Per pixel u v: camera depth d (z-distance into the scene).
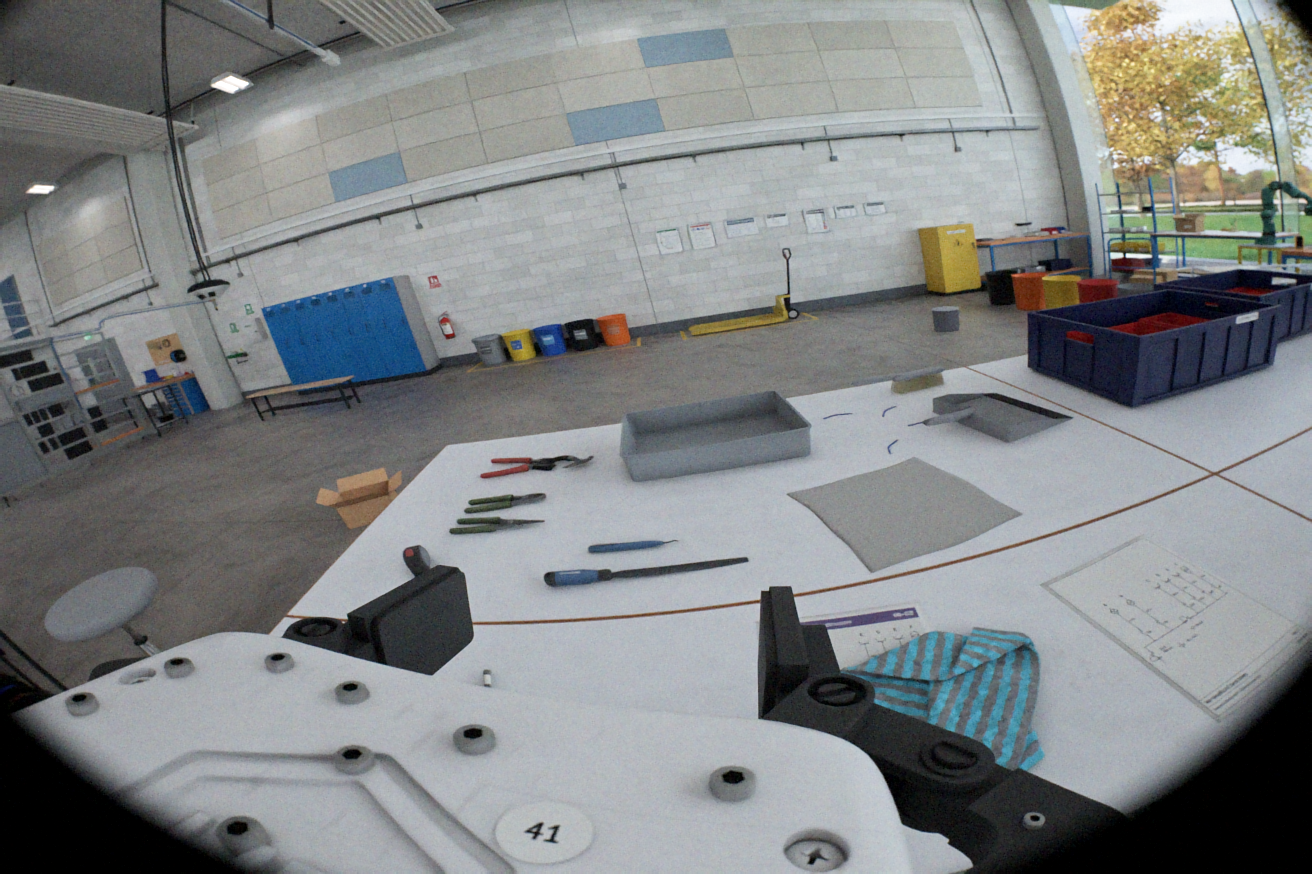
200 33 4.030
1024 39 5.252
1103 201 5.661
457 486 1.129
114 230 6.430
